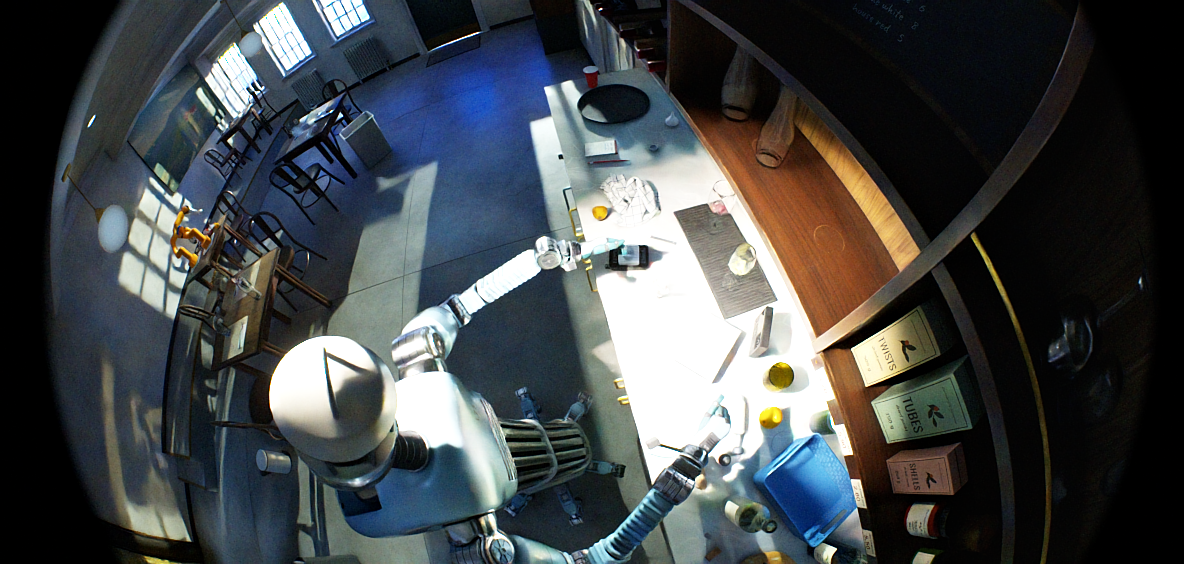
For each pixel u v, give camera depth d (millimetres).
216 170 3049
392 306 2254
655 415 917
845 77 368
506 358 1997
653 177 1311
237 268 2779
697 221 1186
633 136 1437
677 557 721
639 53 872
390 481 458
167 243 2040
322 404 230
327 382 225
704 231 1167
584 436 1472
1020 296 188
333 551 1410
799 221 608
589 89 1658
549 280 2209
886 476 374
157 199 1780
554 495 1611
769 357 950
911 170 278
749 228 1161
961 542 233
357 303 2306
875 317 381
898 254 527
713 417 648
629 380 971
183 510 1152
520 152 2823
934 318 304
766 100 795
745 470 812
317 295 2175
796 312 994
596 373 1905
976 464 310
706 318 986
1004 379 160
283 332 2273
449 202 2650
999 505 216
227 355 1363
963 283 211
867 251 561
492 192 2635
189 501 1334
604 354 1951
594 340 1996
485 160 2835
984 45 169
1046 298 174
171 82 1499
